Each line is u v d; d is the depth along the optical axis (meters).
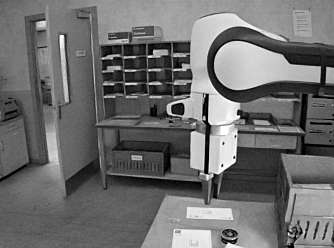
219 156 0.510
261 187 3.359
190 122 3.252
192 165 0.552
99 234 2.675
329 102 2.670
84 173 3.770
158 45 3.464
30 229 2.778
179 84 3.180
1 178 3.934
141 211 3.040
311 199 1.012
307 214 1.031
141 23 3.475
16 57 4.150
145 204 3.177
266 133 2.768
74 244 2.537
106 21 3.601
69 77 3.330
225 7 3.121
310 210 1.023
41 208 3.178
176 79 3.258
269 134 2.761
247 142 2.874
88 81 3.725
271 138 2.785
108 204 3.217
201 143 0.528
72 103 3.404
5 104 3.964
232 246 1.126
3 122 3.852
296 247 1.069
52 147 5.291
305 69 0.319
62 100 3.217
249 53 0.348
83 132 3.691
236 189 3.367
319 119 2.754
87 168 3.837
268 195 3.156
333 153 3.139
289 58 0.325
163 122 3.306
